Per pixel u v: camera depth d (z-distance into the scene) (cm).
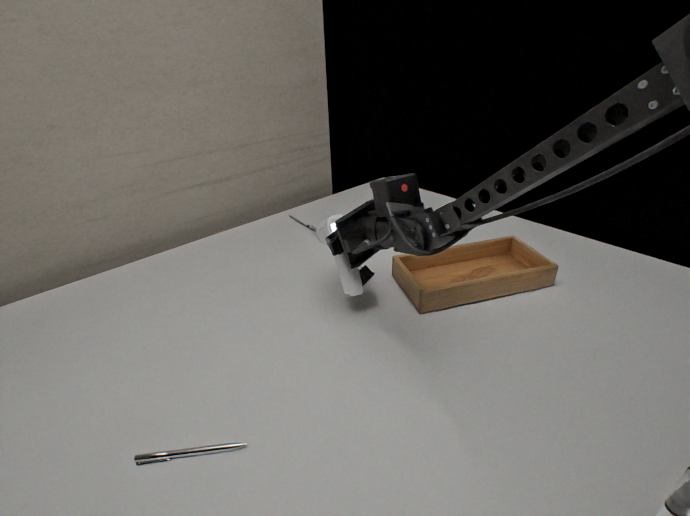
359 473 50.1
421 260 89.0
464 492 47.7
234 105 108.7
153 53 91.7
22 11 75.0
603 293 81.8
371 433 55.0
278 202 129.9
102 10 82.8
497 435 54.2
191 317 79.0
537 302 79.9
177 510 46.9
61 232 91.9
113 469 51.6
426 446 53.1
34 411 60.0
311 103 125.0
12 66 76.7
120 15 85.1
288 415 58.0
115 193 96.6
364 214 72.9
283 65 114.2
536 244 100.9
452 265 91.2
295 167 129.5
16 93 78.5
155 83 94.1
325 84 126.0
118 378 65.4
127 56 88.5
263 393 61.7
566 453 51.6
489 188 46.6
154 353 70.3
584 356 66.5
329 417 57.5
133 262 99.0
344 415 57.8
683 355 66.1
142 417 58.5
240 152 114.7
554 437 53.7
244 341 72.3
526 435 54.1
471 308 78.8
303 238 107.8
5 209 83.6
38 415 59.4
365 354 68.5
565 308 77.9
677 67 27.5
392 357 67.7
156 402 60.8
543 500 46.6
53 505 47.8
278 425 56.6
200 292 86.6
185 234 112.3
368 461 51.5
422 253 57.1
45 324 78.4
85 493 49.0
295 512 46.3
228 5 98.8
